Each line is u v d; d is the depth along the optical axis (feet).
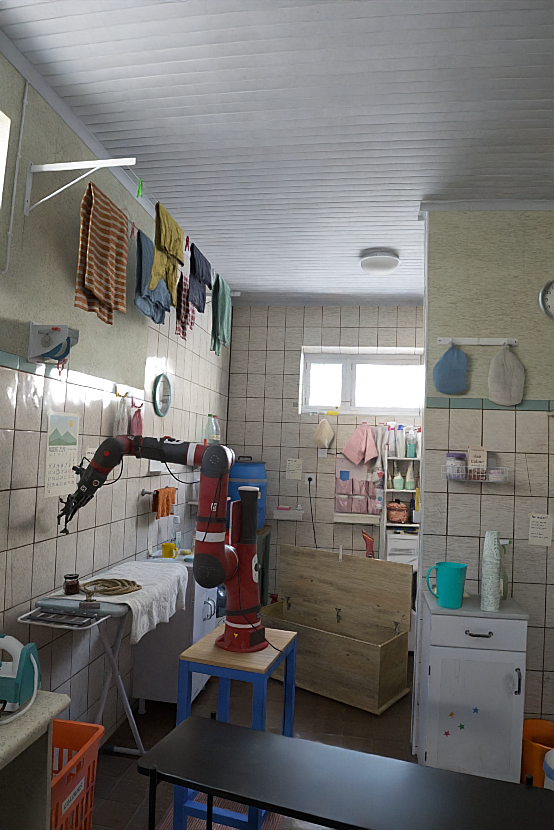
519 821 2.964
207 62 5.806
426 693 7.610
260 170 8.153
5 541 5.937
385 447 13.962
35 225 6.313
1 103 5.577
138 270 7.999
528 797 3.192
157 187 8.810
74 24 5.264
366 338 15.021
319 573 11.974
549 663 8.179
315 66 5.811
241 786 3.261
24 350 6.204
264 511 14.264
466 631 7.410
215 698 10.149
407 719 9.563
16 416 6.096
